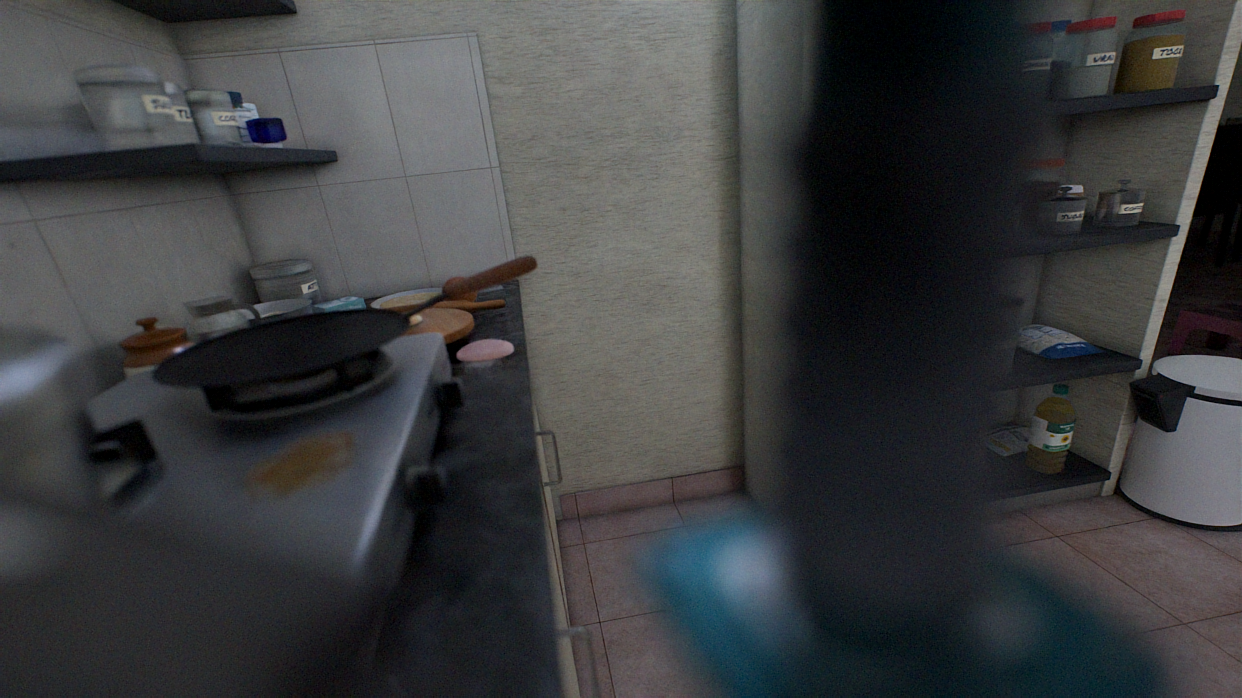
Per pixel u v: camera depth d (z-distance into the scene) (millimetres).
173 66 1162
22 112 774
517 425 673
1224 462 1403
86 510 93
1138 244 1427
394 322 685
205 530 86
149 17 1121
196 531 85
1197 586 1312
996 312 61
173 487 447
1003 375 64
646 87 1364
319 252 1387
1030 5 51
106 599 70
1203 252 3958
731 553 106
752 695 79
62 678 62
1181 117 1293
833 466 73
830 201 61
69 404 200
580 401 1648
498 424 680
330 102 1274
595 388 1639
